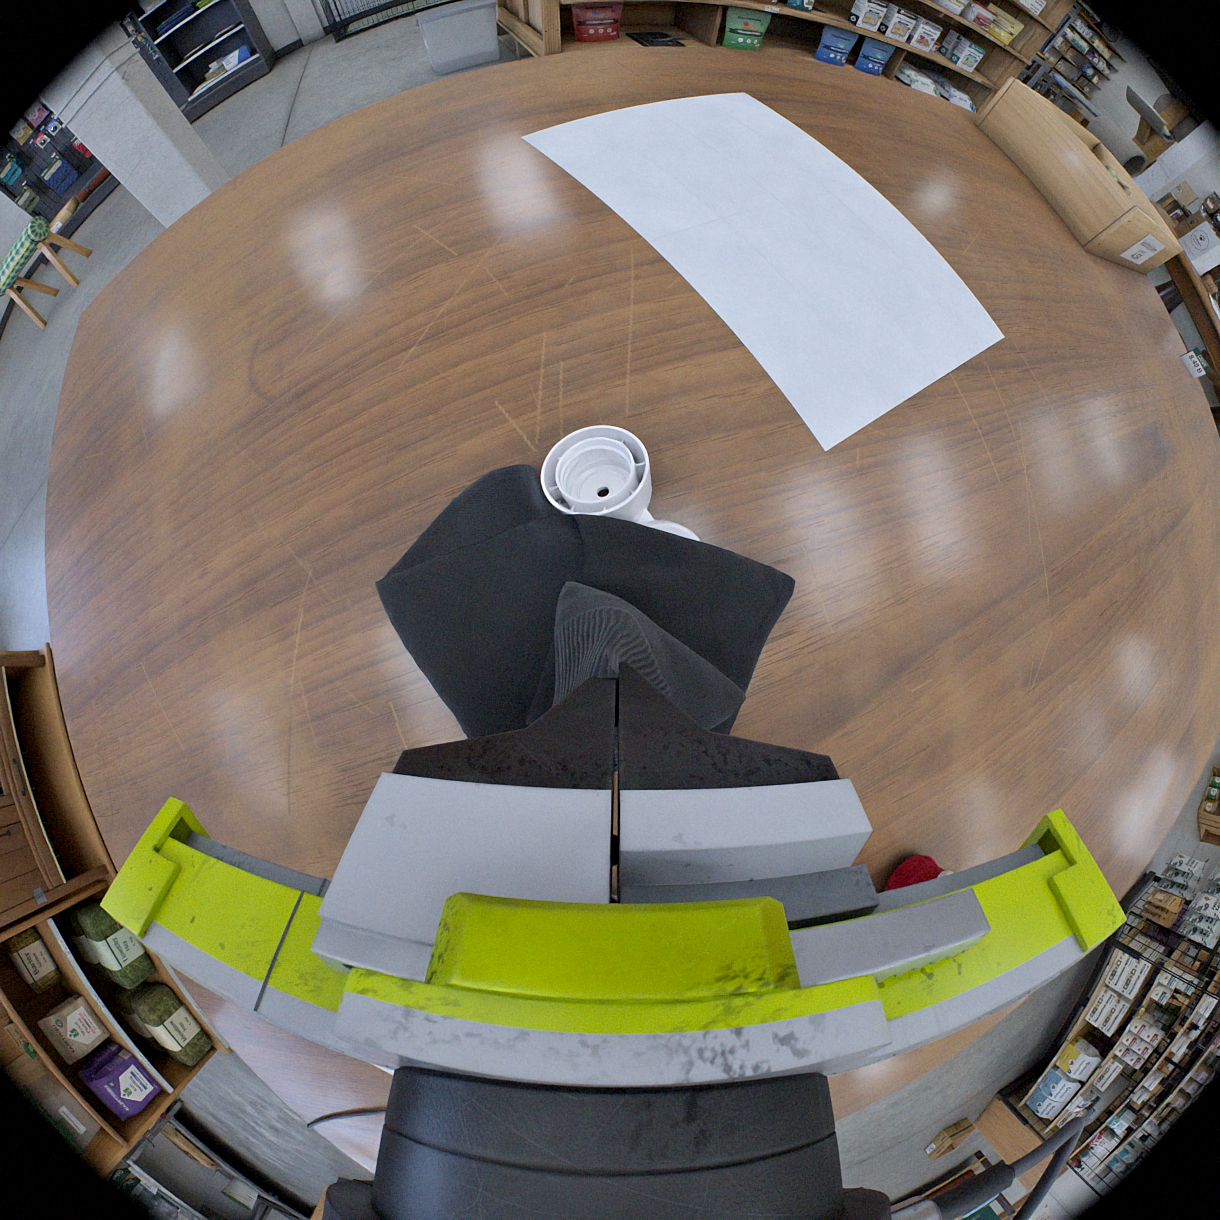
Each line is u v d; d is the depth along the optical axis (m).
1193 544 0.222
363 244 0.198
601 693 0.106
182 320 0.192
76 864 0.677
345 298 0.197
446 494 0.195
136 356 0.189
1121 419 0.219
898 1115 0.867
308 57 0.971
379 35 0.988
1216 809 0.891
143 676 0.183
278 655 0.189
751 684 0.197
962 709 0.200
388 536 0.193
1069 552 0.208
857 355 0.205
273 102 0.944
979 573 0.204
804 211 0.209
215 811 0.183
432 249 0.199
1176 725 0.212
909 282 0.210
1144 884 0.885
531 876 0.053
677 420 0.200
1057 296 0.221
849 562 0.200
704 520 0.198
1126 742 0.207
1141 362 0.228
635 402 0.199
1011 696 0.202
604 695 0.105
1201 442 0.235
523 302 0.200
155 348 0.190
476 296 0.199
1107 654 0.208
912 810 0.197
